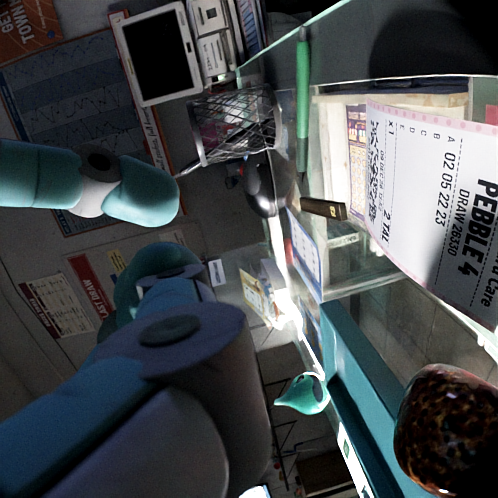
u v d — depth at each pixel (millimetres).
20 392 2308
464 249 108
